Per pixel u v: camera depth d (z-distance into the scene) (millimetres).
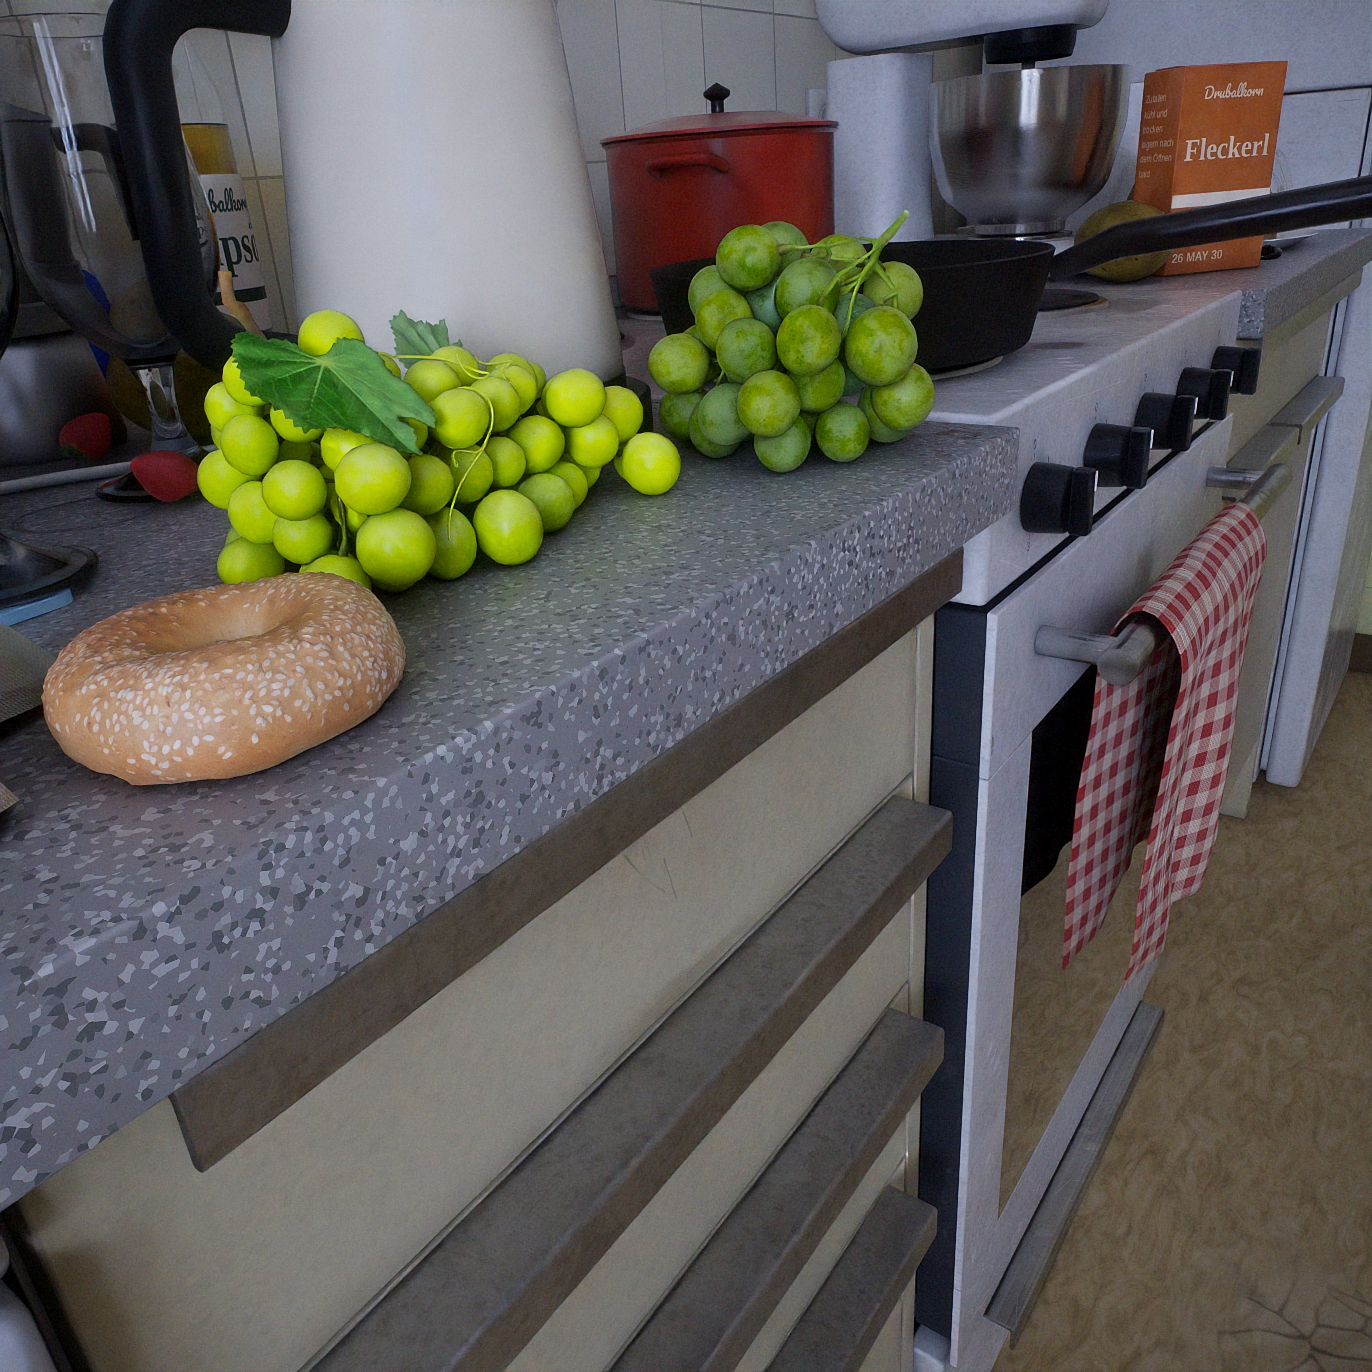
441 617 337
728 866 457
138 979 205
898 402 463
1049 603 646
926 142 1248
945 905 685
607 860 329
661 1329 473
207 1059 221
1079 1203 978
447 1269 344
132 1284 263
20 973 189
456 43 440
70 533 459
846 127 1224
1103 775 712
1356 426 1587
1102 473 660
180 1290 275
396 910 255
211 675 240
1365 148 1472
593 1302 438
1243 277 1025
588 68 1087
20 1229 244
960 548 506
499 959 350
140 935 203
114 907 206
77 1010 196
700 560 370
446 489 350
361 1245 324
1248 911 1614
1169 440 737
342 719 257
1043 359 676
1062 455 631
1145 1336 1048
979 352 626
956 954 695
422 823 256
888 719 561
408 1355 319
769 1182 539
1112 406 692
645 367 756
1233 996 1456
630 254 1001
